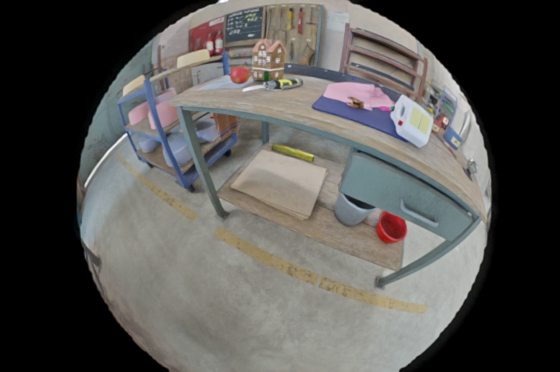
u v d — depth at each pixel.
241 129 1.782
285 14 1.041
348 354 0.554
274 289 0.808
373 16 0.640
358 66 1.193
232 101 0.359
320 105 0.345
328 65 1.614
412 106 0.237
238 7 1.033
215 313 0.692
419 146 0.279
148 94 0.475
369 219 0.847
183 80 2.327
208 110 0.437
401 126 0.273
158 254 0.851
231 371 0.467
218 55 1.934
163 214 1.042
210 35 1.521
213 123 1.145
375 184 0.358
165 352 0.423
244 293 0.782
